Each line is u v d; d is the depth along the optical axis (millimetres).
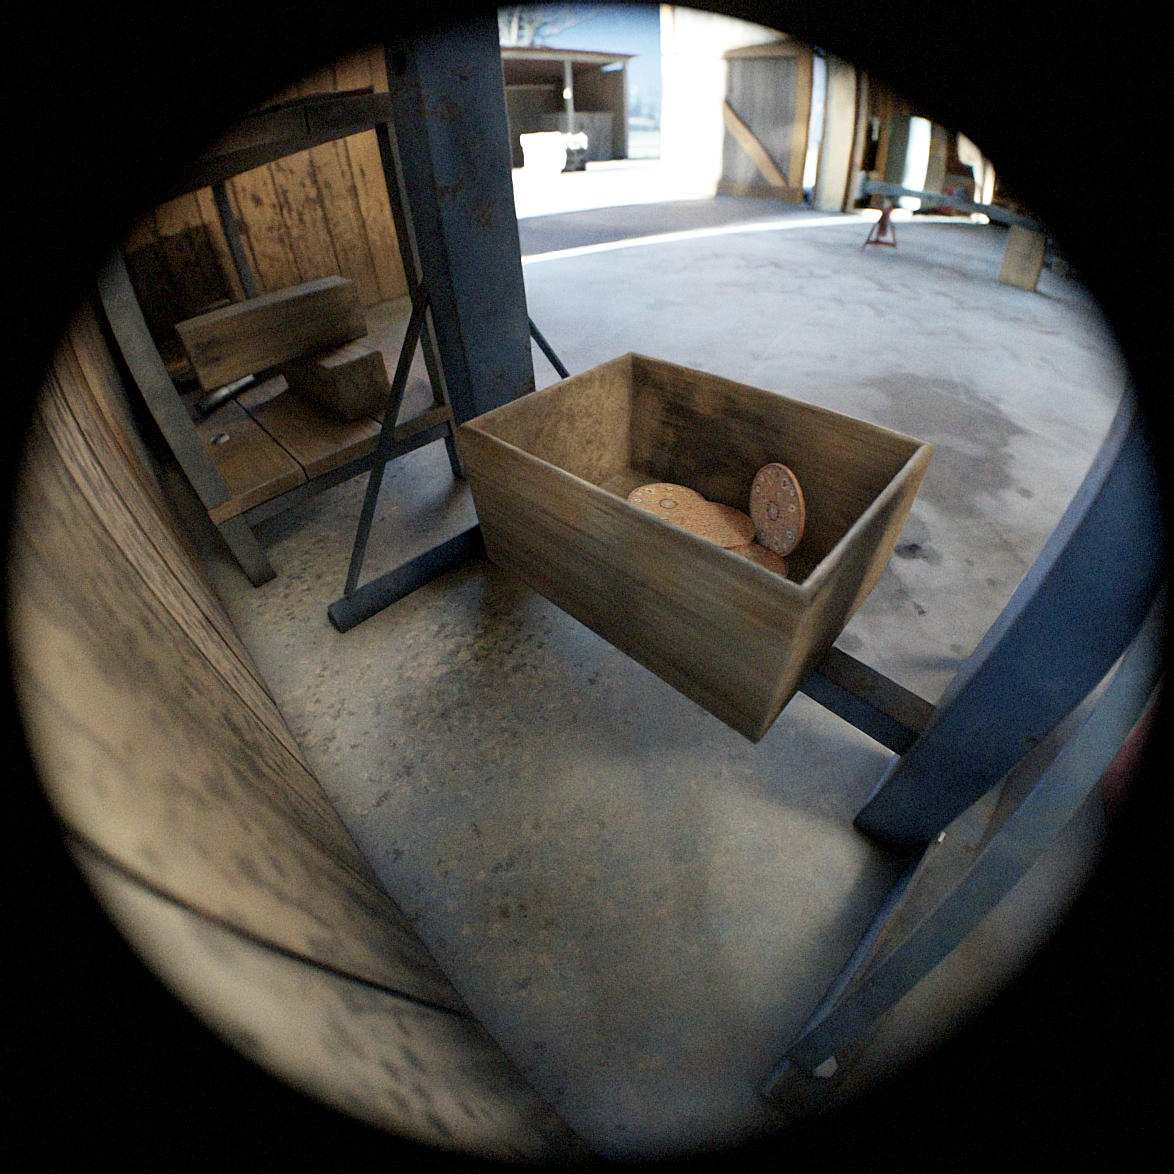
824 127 3651
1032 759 518
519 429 527
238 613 750
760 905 442
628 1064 359
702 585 353
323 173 1683
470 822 513
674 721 588
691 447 612
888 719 425
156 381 560
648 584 398
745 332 1567
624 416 645
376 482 630
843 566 321
